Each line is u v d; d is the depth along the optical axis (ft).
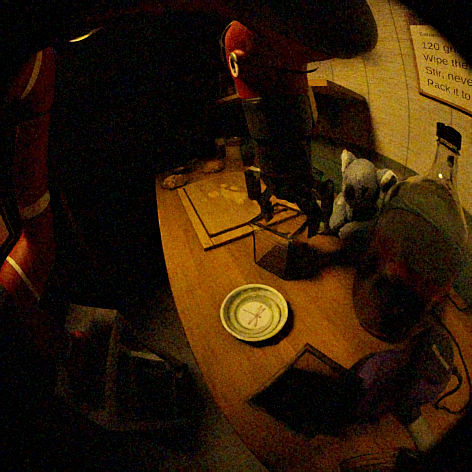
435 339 0.186
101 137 5.442
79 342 0.902
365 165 0.874
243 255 1.209
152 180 8.222
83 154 5.273
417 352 0.206
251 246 1.272
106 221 6.604
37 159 0.337
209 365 0.659
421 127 0.600
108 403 0.587
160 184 2.505
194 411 1.979
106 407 0.525
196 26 2.385
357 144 1.375
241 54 0.291
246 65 0.322
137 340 1.685
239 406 0.489
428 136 0.577
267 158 0.664
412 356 0.212
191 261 1.196
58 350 0.528
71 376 0.582
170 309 3.931
